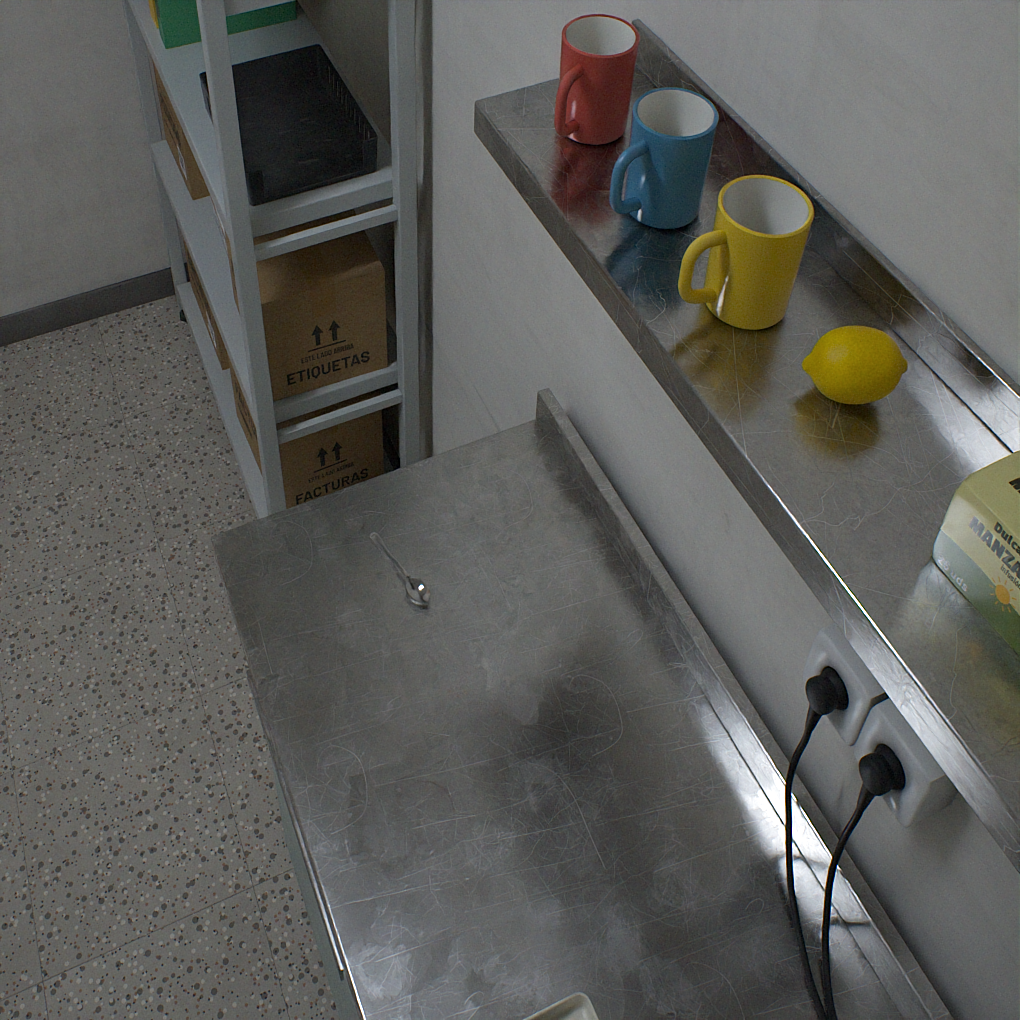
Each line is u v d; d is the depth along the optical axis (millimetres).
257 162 1992
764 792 1248
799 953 1134
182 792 2223
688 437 1324
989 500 714
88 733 2312
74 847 2154
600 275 991
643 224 1025
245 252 1879
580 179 1073
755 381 889
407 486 1550
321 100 2122
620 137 1118
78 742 2299
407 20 1745
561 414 1563
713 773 1264
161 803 2209
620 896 1176
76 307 3114
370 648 1380
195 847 2149
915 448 839
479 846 1214
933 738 709
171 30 2247
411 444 2331
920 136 864
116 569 2585
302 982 1984
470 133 1742
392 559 1460
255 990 1977
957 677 712
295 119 2080
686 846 1209
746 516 1244
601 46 1114
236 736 2301
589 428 1588
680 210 1003
